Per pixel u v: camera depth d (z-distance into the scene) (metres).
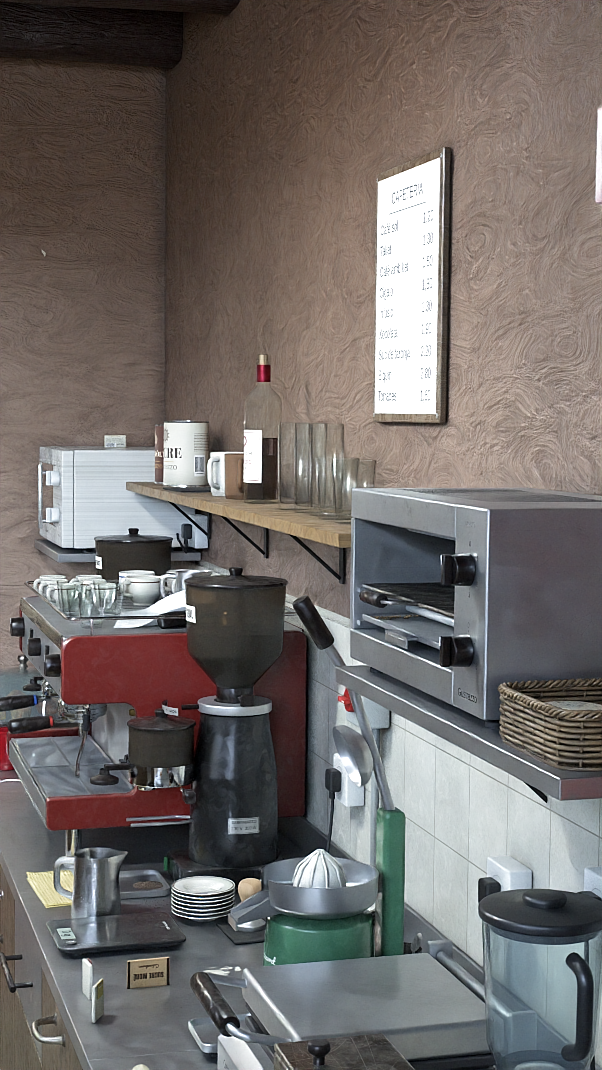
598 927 1.830
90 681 3.313
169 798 3.375
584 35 2.220
